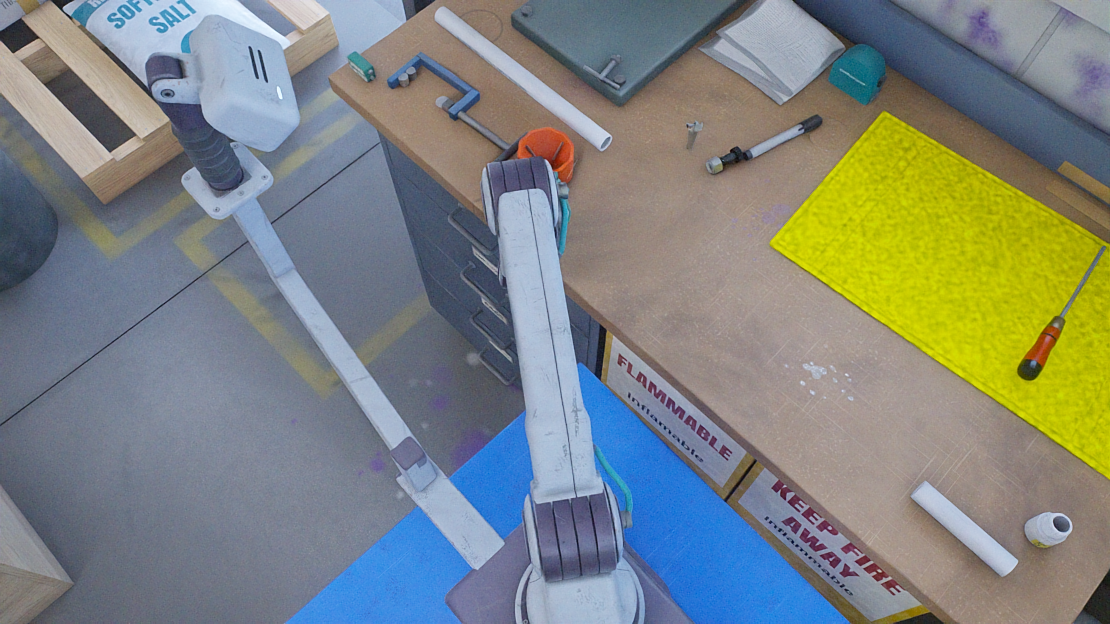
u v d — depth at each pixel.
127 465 2.017
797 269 1.180
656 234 1.205
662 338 1.133
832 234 1.201
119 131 2.454
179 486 1.995
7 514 1.883
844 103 1.310
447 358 2.141
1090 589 0.993
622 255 1.189
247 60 0.652
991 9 1.183
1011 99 1.223
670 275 1.175
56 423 2.063
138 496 1.985
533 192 0.739
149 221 2.319
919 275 1.172
